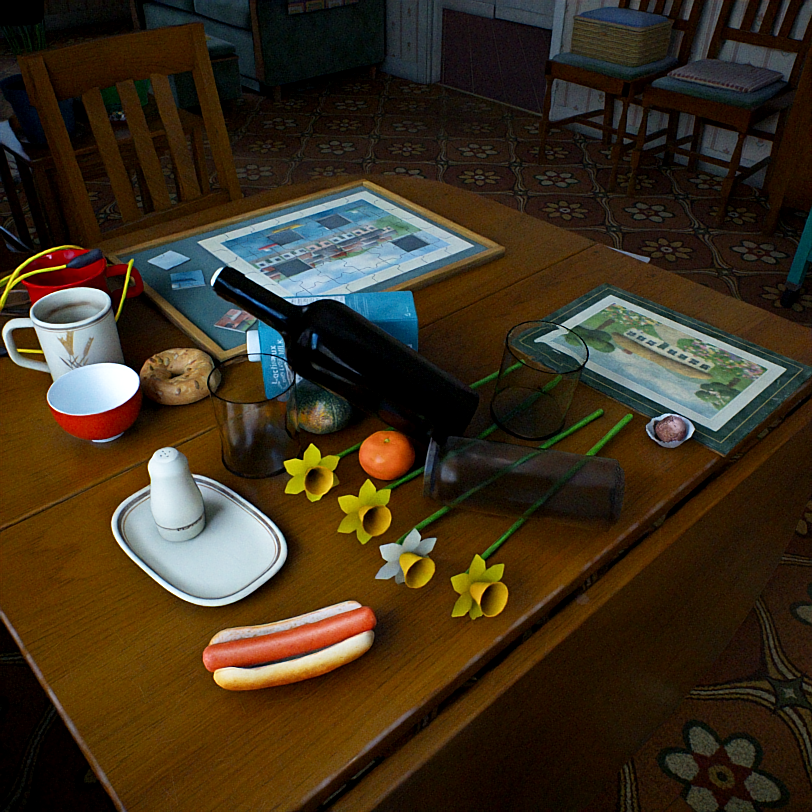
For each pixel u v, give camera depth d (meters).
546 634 0.647
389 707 0.570
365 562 0.678
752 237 2.895
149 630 0.622
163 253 1.127
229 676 0.552
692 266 2.711
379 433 0.760
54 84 1.424
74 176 1.478
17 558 0.680
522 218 1.243
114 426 0.771
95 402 0.830
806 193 2.704
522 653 0.633
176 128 1.623
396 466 0.741
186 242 1.155
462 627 0.625
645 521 0.724
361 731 0.555
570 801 0.948
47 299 0.852
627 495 0.745
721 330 0.970
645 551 0.719
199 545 0.685
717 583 0.940
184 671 0.592
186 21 4.434
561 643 0.646
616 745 0.978
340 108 4.097
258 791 0.521
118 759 0.538
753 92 2.764
